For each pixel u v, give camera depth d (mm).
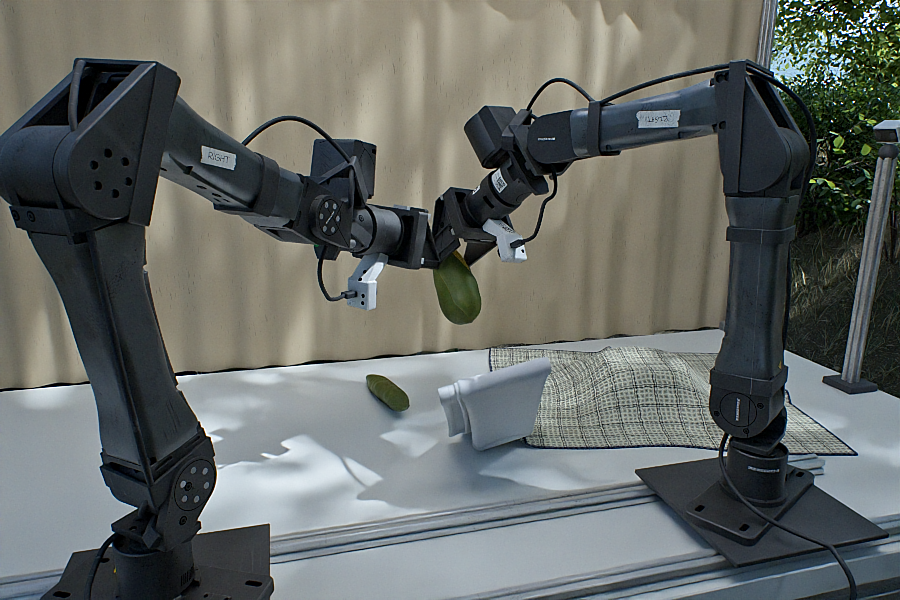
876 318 3240
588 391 1039
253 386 1117
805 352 3312
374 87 1149
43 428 956
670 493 743
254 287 1168
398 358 1259
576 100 1252
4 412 1010
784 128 657
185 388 1107
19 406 1032
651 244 1363
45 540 695
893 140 1010
